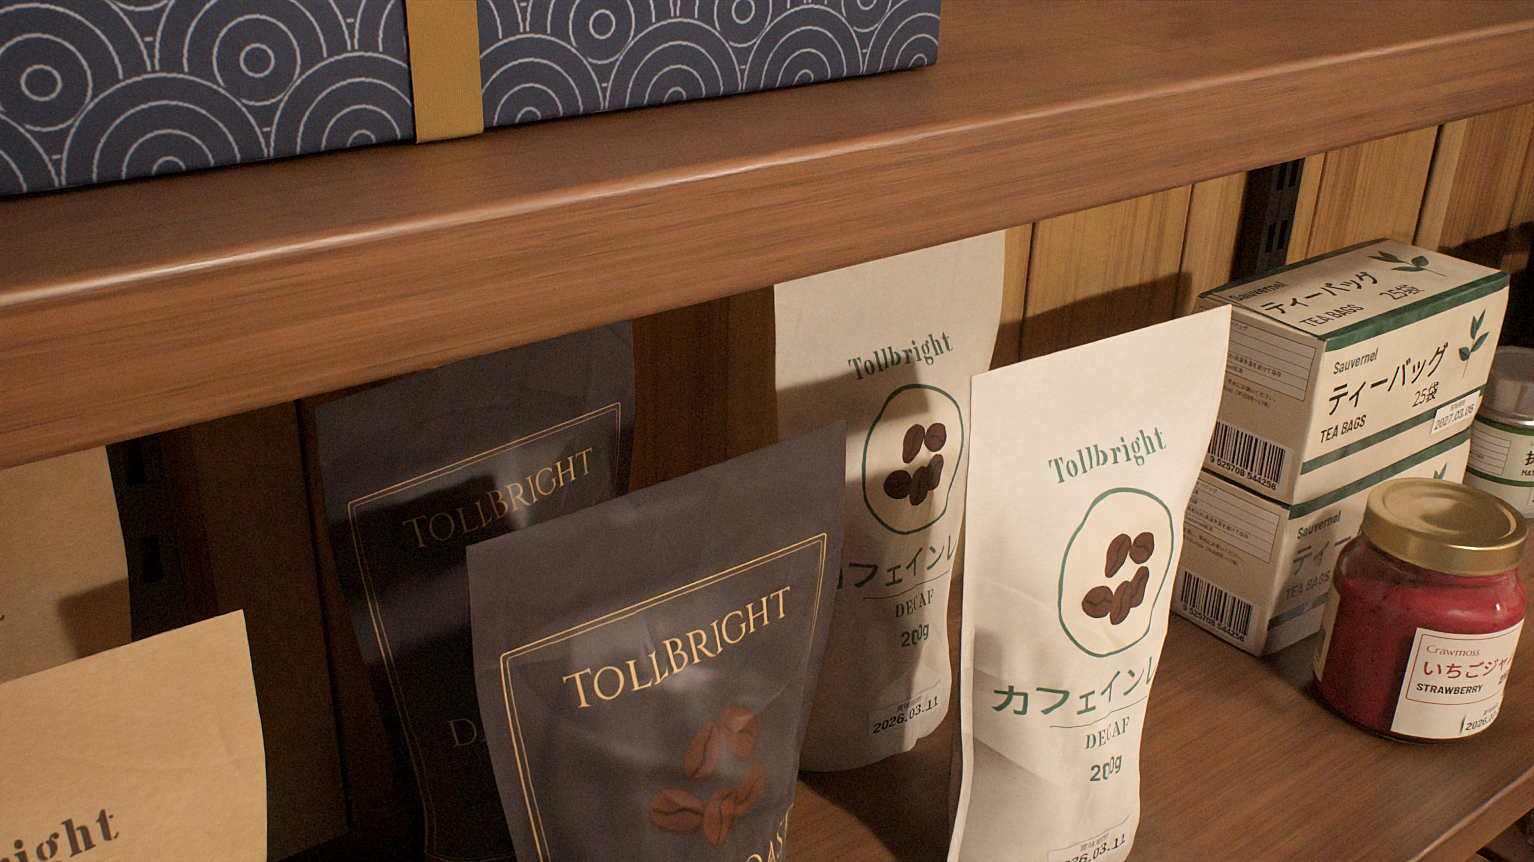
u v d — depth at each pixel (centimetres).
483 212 21.0
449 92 23.6
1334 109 33.6
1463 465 65.2
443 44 23.3
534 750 32.8
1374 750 55.2
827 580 37.4
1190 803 52.1
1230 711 57.2
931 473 50.3
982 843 46.3
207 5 20.9
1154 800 52.2
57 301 17.8
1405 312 57.0
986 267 50.7
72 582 34.7
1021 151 27.5
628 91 25.8
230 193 21.1
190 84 21.2
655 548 33.2
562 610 32.1
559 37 24.6
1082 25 35.4
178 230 19.6
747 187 23.8
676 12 25.8
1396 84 34.8
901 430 48.9
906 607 51.3
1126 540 42.8
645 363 52.2
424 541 39.0
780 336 45.3
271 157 22.3
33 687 25.6
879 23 28.7
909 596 51.3
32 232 19.3
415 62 23.1
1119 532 42.6
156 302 18.6
